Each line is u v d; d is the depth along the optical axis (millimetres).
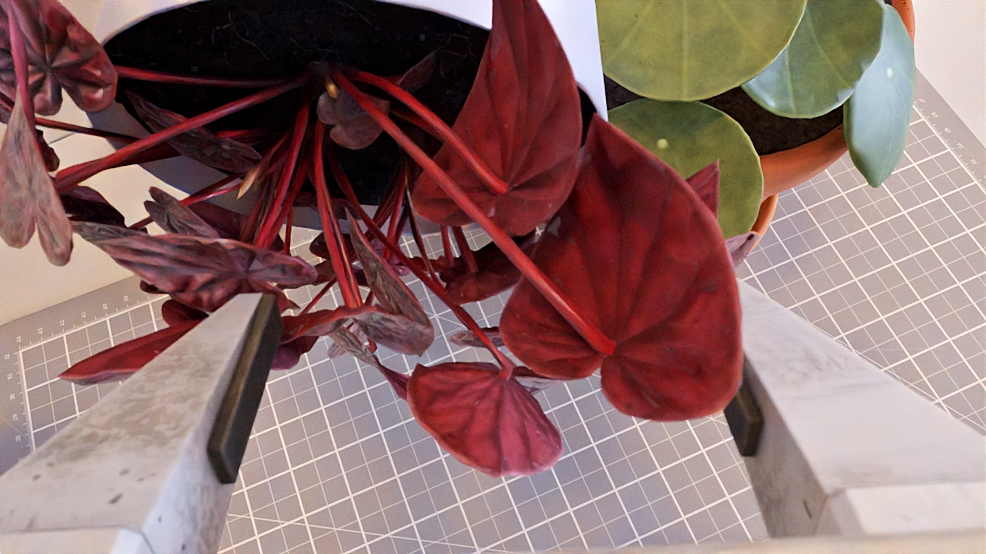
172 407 93
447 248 193
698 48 218
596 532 367
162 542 79
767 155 270
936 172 444
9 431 402
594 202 106
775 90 234
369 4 136
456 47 149
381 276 176
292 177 186
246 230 189
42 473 83
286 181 148
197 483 89
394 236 175
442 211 125
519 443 130
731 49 215
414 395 138
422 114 123
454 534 370
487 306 421
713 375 80
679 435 385
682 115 233
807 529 80
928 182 442
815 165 279
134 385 97
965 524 68
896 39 252
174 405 93
